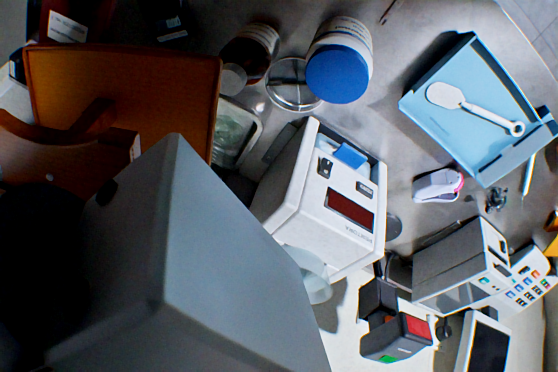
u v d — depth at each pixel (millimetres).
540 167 393
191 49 425
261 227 83
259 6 355
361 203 415
